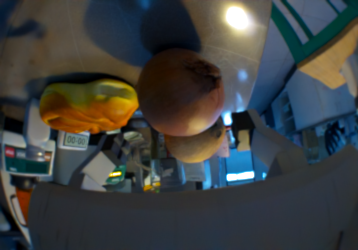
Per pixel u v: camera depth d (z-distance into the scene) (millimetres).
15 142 182
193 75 84
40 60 88
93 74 136
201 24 91
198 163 863
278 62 1517
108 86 145
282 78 1939
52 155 301
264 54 1388
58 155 361
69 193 51
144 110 99
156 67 88
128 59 124
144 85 92
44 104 124
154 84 87
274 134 58
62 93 129
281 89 2331
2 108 127
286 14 766
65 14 57
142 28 90
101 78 147
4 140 142
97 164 80
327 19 500
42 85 128
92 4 59
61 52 91
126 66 134
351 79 156
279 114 2525
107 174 88
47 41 72
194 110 88
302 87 1431
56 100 126
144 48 112
